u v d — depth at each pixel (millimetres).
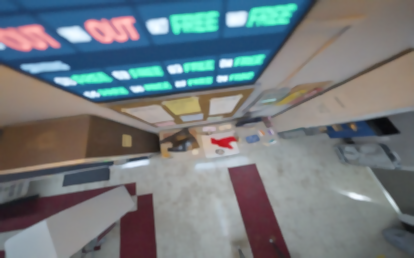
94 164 916
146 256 1452
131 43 207
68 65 232
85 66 240
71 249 883
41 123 504
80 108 483
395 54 432
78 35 182
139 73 283
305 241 1499
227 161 1855
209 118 911
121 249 1476
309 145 1943
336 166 1823
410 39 362
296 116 929
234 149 1023
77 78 269
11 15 148
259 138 1043
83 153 457
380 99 490
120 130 689
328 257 1443
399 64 426
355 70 509
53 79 262
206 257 1447
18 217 1599
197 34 208
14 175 534
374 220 1576
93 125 523
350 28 277
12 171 436
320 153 1895
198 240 1506
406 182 1740
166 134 1077
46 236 847
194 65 283
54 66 230
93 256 1453
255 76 371
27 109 432
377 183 1736
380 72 473
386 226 1552
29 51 195
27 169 439
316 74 493
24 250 820
